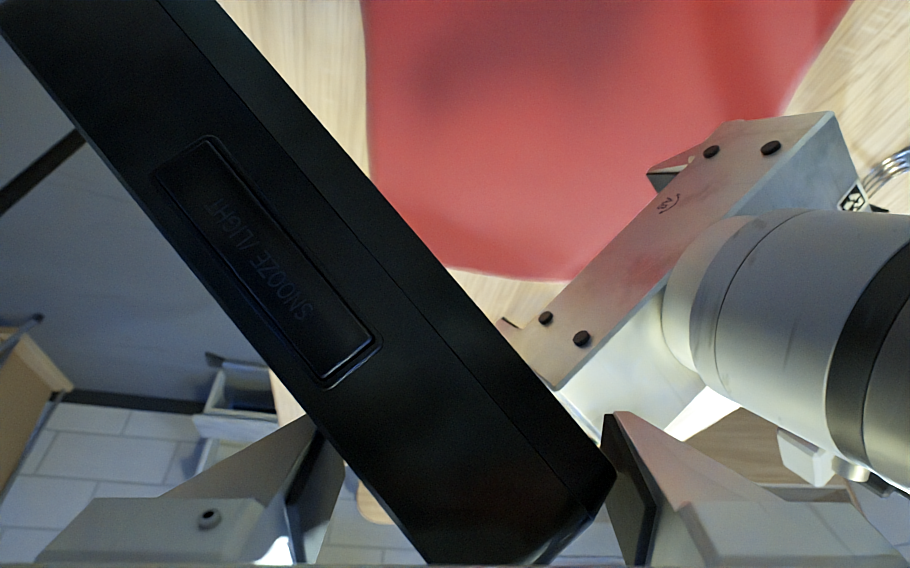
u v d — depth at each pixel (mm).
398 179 393
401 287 85
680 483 77
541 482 82
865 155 371
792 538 61
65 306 1764
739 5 286
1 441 1925
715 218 158
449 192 403
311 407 81
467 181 394
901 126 351
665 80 324
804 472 187
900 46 306
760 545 60
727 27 296
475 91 332
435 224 433
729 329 127
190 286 1663
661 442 89
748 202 156
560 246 453
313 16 296
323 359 80
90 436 2199
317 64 320
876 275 100
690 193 178
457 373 84
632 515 83
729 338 127
